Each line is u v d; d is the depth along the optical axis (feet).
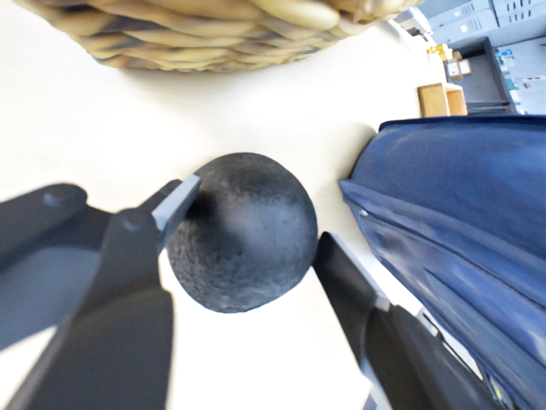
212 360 0.293
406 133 0.504
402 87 0.901
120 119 0.327
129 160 0.321
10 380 0.207
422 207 0.271
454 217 0.221
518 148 0.247
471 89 7.814
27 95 0.249
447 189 0.280
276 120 0.489
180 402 0.266
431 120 0.467
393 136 0.528
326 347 0.416
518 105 6.259
